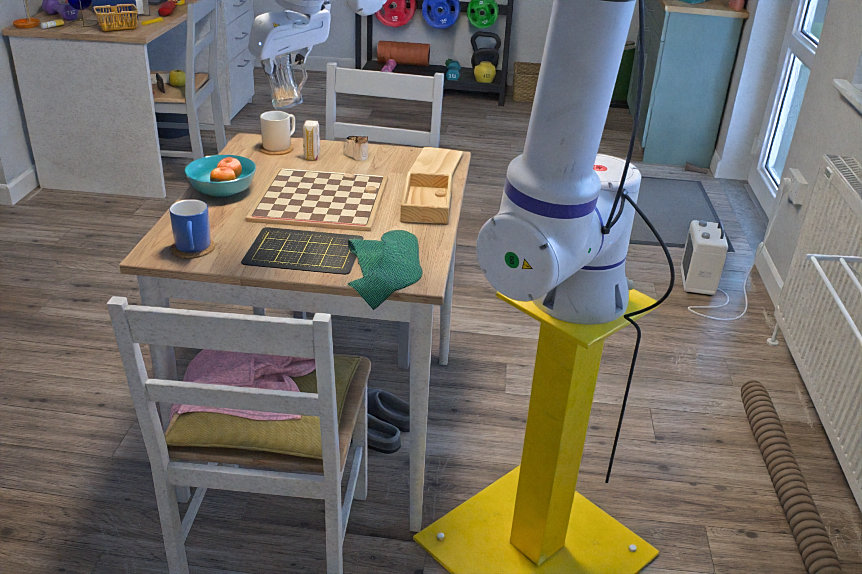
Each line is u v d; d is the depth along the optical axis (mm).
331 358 1401
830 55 2786
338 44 5326
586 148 1245
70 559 1926
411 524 2049
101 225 3399
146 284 1747
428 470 2255
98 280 3023
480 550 2004
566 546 2026
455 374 2637
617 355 2770
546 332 1671
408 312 1718
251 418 1659
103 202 3586
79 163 3597
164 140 4242
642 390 2610
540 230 1295
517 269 1348
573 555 2002
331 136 2698
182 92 3553
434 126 2626
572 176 1267
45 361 2585
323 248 1795
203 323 1370
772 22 3734
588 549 2021
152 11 3631
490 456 2315
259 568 1939
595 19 1122
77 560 1925
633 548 2016
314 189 2036
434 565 1974
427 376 1795
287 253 1768
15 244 3227
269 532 2036
